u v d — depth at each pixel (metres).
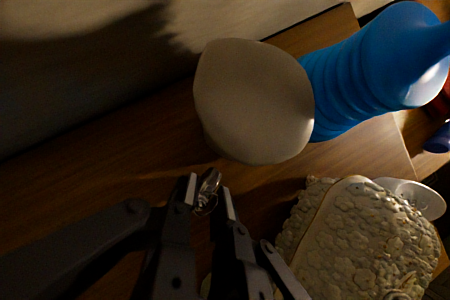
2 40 0.055
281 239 0.132
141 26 0.076
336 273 0.091
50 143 0.121
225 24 0.105
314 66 0.113
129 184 0.132
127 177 0.132
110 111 0.133
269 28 0.139
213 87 0.068
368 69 0.078
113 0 0.060
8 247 0.119
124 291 0.134
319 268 0.095
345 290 0.087
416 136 0.264
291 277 0.067
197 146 0.141
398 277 0.091
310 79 0.118
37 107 0.090
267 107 0.073
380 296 0.087
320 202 0.120
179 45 0.102
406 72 0.077
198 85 0.067
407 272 0.092
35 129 0.106
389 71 0.077
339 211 0.102
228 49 0.070
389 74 0.077
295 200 0.161
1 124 0.088
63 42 0.065
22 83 0.072
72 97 0.096
